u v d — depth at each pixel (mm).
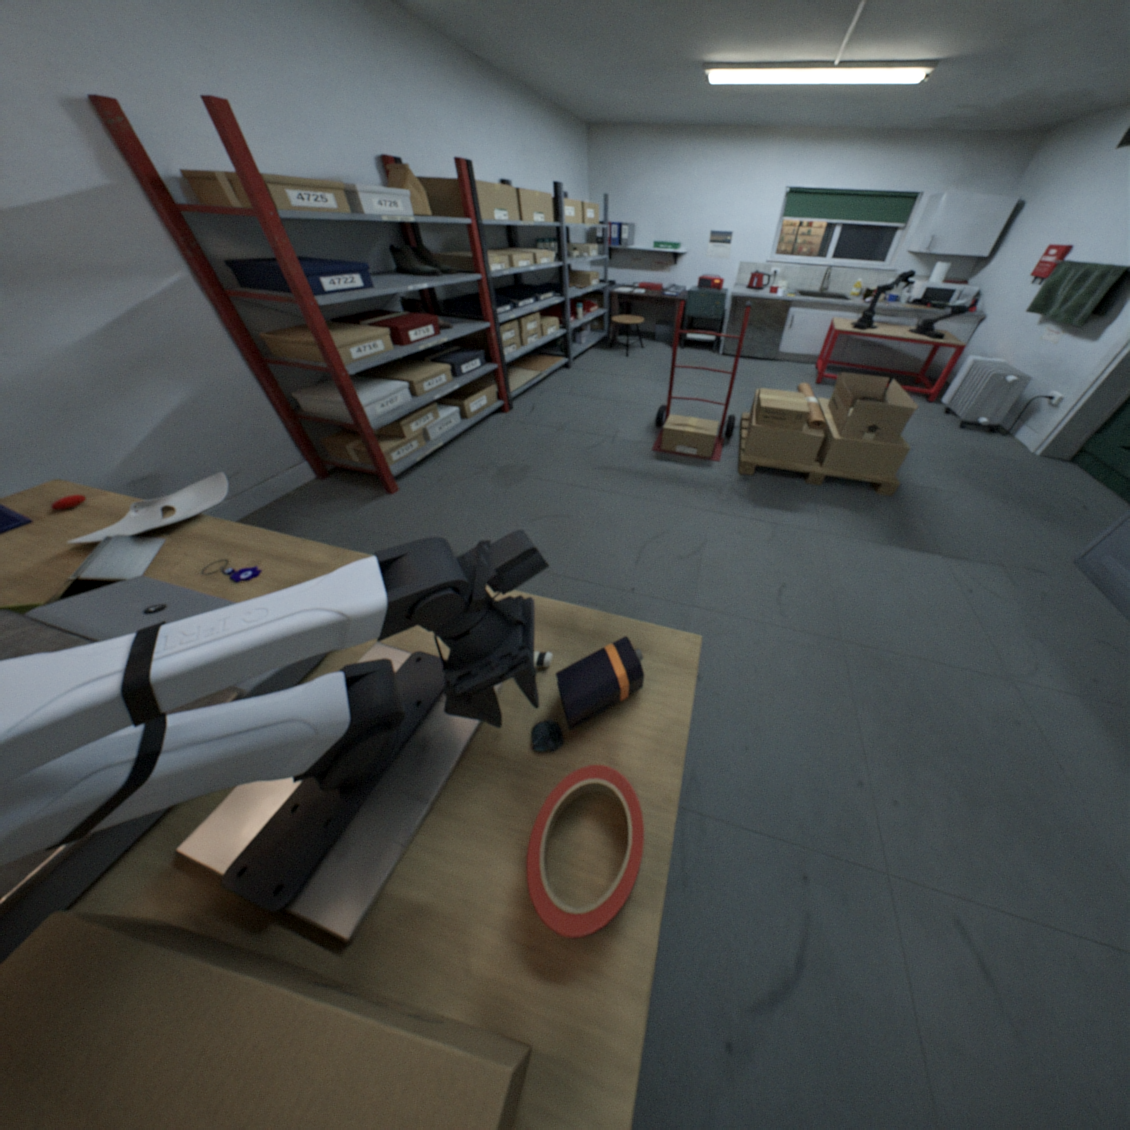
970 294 3271
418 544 355
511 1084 217
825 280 3872
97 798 227
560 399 2750
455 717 436
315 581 298
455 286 2418
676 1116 557
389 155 1780
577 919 301
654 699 474
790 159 3405
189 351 1302
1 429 991
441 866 344
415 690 451
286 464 1674
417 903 325
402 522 1583
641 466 2047
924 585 1444
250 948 300
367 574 312
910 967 683
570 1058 268
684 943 692
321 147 1552
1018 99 2366
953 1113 570
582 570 1417
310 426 1739
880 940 707
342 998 248
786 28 1714
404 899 326
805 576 1450
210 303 1328
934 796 896
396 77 1786
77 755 232
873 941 706
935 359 3509
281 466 1656
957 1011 646
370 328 1581
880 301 3451
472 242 1909
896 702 1073
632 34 1856
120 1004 226
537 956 305
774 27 1712
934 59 1917
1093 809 891
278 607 270
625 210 3936
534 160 2935
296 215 1155
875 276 3754
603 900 310
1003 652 1223
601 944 311
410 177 1605
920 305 3429
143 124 1109
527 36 1944
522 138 2745
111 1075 207
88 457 1139
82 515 689
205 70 1204
